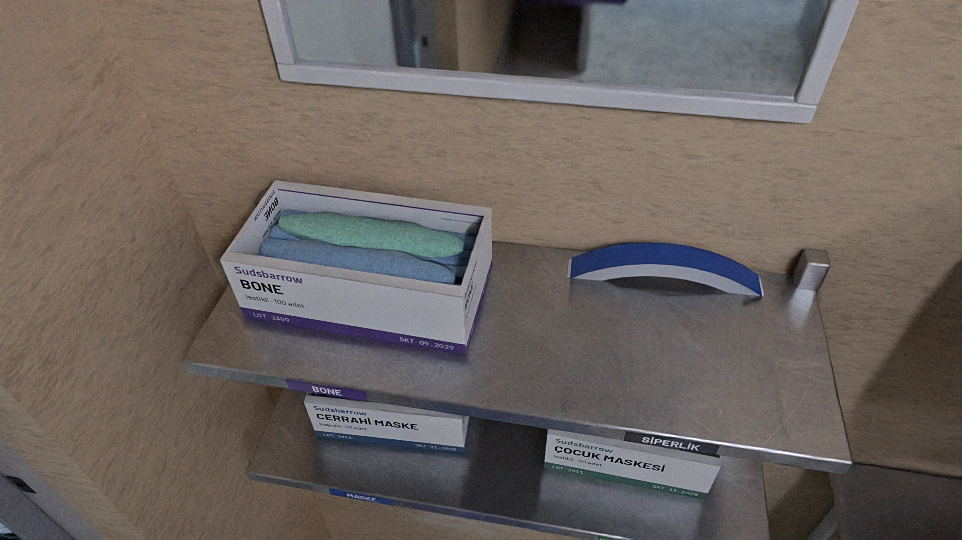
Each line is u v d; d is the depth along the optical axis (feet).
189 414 3.104
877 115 2.002
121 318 2.554
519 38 2.020
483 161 2.405
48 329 2.202
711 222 2.406
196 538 3.300
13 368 2.081
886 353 2.710
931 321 2.542
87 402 2.425
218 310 2.429
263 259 2.185
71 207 2.238
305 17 2.106
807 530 3.857
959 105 1.934
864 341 2.686
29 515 2.795
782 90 1.979
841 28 1.797
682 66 1.985
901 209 2.218
